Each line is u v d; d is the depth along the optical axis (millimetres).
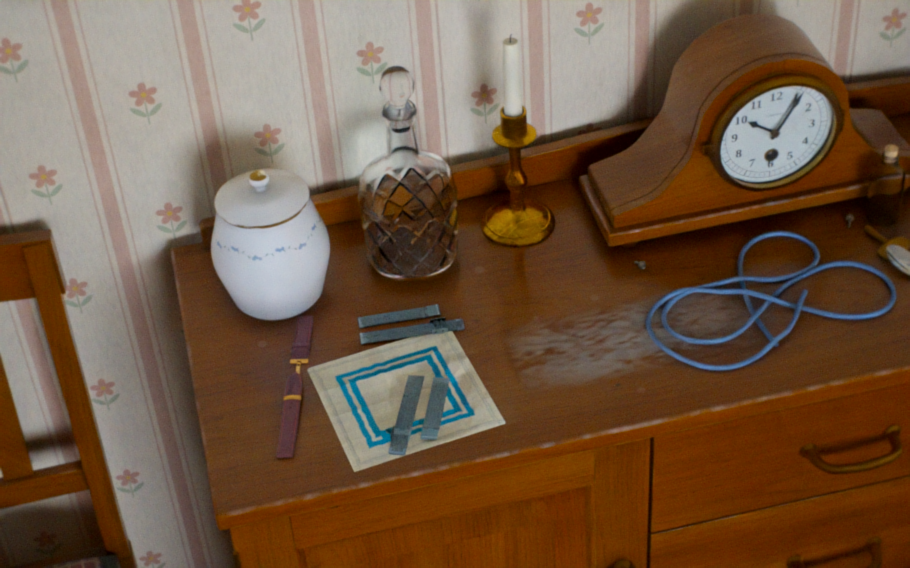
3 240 1888
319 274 1827
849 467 1773
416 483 1670
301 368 1790
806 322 1796
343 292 1883
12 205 1904
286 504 1646
